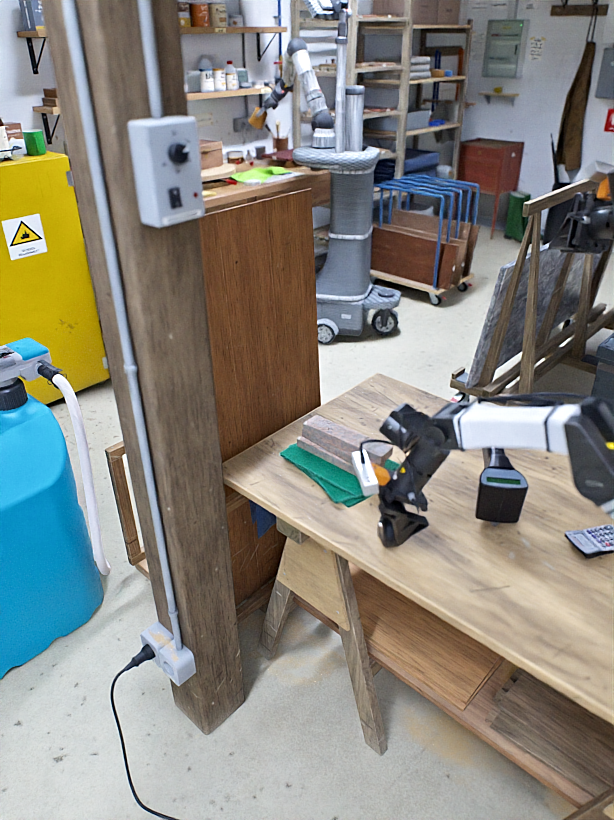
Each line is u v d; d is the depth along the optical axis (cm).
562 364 334.8
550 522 125.3
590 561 116.1
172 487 118.4
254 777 151.4
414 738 159.4
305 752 156.6
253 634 187.3
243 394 165.8
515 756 128.3
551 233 504.2
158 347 104.3
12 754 156.3
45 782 150.4
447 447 102.1
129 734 160.8
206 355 113.0
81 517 179.9
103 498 242.0
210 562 135.1
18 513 159.5
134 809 145.1
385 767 153.2
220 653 150.5
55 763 154.4
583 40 456.4
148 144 85.2
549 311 305.6
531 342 256.1
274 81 366.8
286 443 149.7
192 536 127.7
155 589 142.5
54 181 260.9
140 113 87.5
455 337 364.5
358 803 146.1
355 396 168.5
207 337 111.7
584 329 297.4
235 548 182.6
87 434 280.1
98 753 156.5
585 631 102.7
